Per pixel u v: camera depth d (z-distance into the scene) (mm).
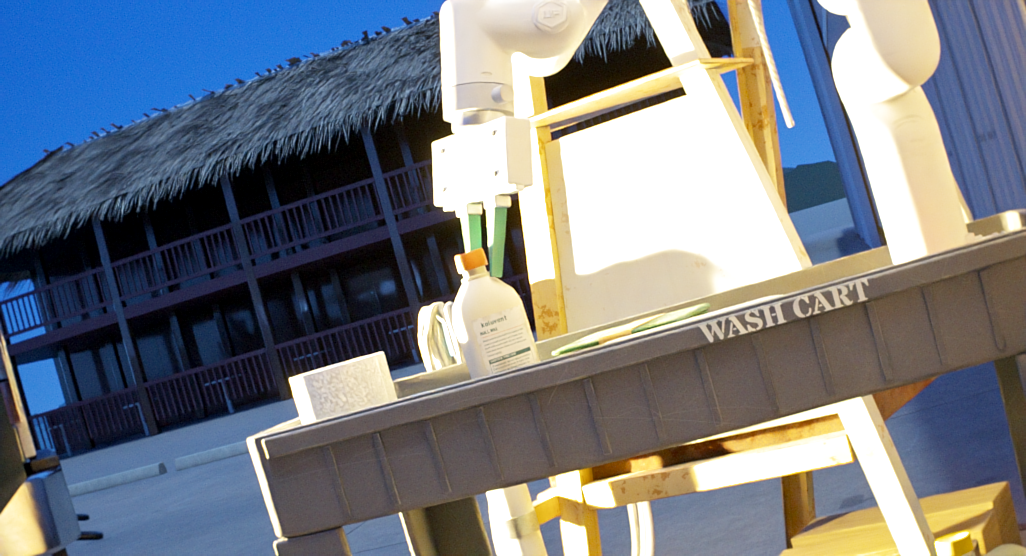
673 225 1994
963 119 5120
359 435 1442
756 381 1343
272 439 1466
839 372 1322
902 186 1549
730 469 1986
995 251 1272
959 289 1288
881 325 1309
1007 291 1276
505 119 1431
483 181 1458
